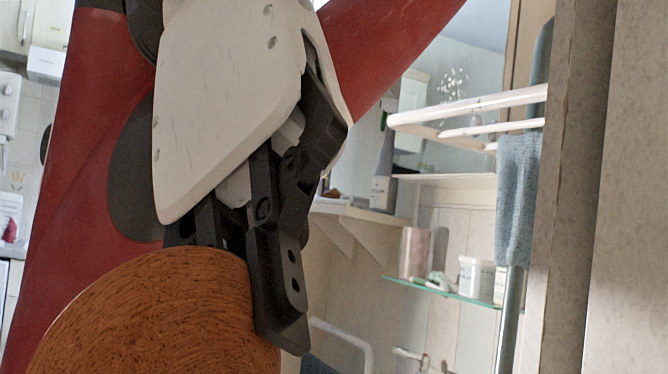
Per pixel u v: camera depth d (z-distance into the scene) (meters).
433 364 1.829
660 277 0.325
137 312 0.294
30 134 4.390
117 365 0.289
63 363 0.293
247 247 0.338
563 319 0.404
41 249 0.620
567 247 0.405
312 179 0.352
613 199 0.358
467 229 1.755
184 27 0.410
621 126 0.359
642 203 0.340
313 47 0.393
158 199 0.384
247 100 0.359
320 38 0.392
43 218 0.630
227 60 0.376
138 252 0.593
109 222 0.589
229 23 0.385
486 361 1.620
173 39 0.416
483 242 1.684
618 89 0.363
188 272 0.307
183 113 0.387
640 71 0.351
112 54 0.635
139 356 0.291
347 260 2.437
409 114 1.048
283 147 0.370
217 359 0.304
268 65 0.358
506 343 1.288
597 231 0.366
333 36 0.814
